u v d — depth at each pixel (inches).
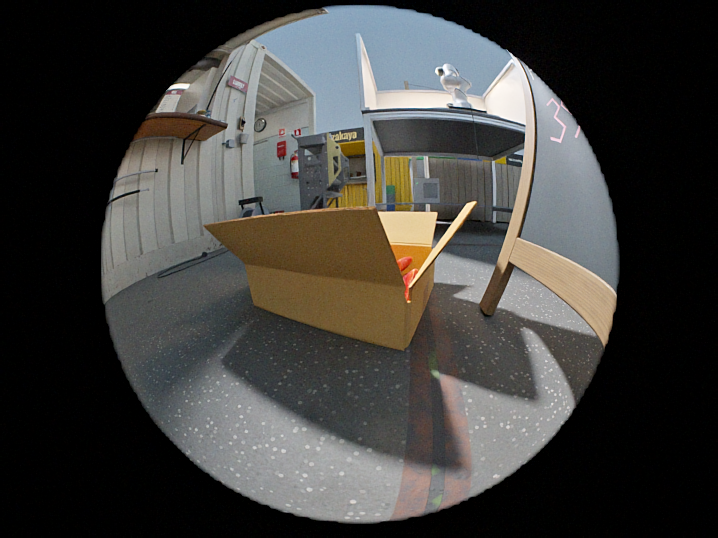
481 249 37.50
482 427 5.84
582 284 5.11
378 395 8.85
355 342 13.29
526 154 11.22
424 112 43.16
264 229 10.23
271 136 123.08
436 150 82.87
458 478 3.64
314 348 12.73
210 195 49.85
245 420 6.76
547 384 6.44
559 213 7.73
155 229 32.12
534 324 12.09
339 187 102.23
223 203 56.43
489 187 91.22
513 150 58.58
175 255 38.97
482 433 5.53
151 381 6.43
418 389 8.95
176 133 28.68
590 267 4.79
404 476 4.43
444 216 103.48
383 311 11.89
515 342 10.83
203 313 16.73
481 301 15.86
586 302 4.57
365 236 8.04
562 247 7.32
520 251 11.55
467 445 5.19
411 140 70.48
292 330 14.79
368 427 7.03
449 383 8.98
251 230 10.85
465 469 3.99
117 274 19.38
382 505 3.04
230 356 11.27
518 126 37.44
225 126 38.58
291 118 116.65
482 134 53.34
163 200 33.62
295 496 3.27
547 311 13.24
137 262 26.52
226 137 50.92
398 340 11.97
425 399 8.25
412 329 12.60
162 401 5.48
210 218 51.08
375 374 10.32
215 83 36.65
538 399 5.85
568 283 6.22
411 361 11.09
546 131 7.93
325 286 13.42
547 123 7.44
